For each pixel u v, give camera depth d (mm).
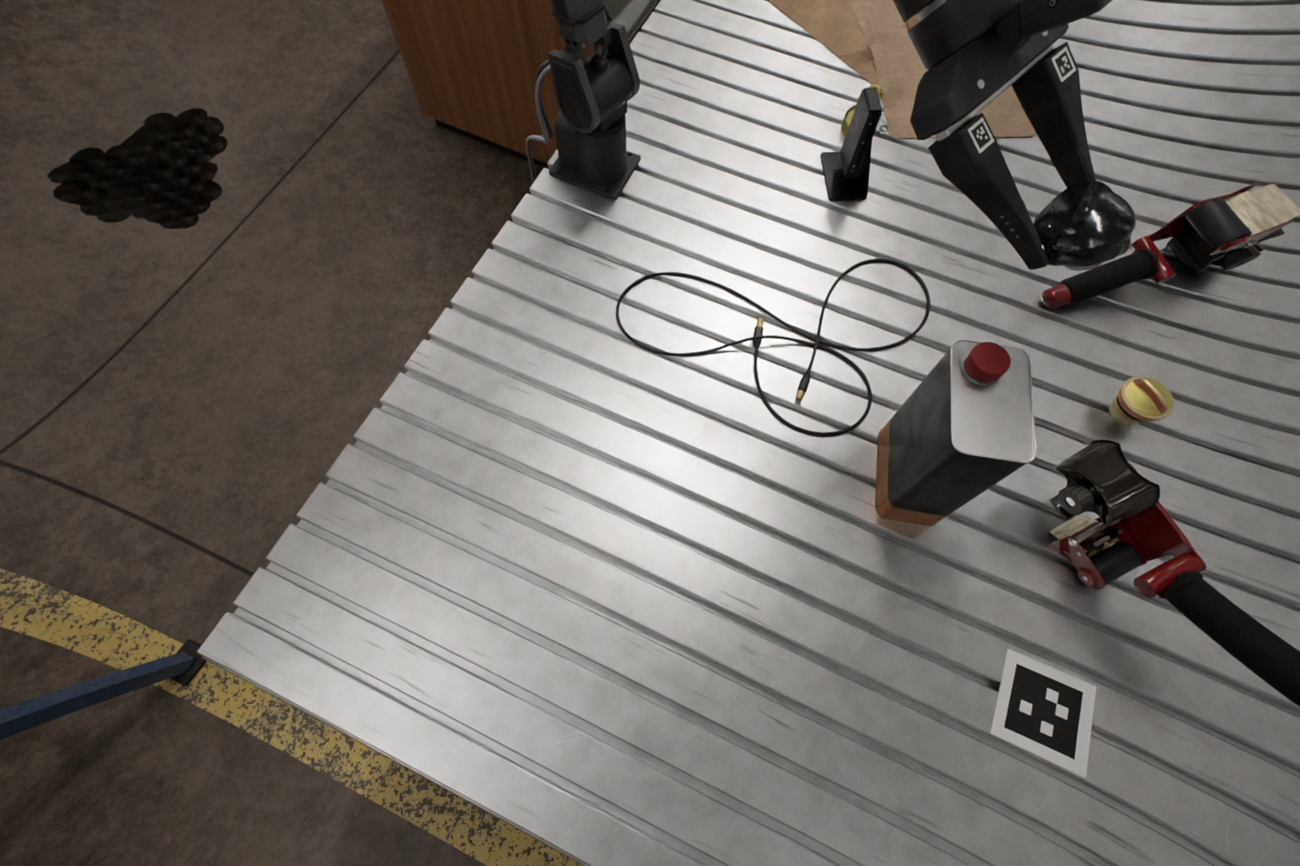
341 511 707
